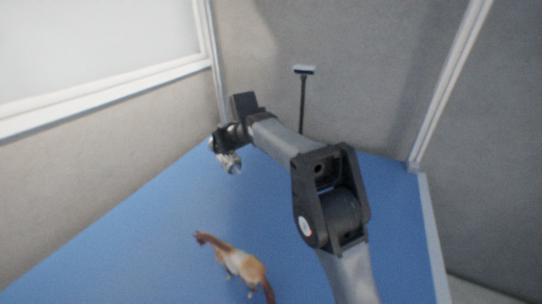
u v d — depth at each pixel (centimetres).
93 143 74.7
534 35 68.0
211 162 98.5
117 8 74.4
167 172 93.4
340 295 28.6
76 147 70.5
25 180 61.7
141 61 85.5
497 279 115.7
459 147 91.9
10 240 61.7
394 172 89.3
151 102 91.0
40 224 66.9
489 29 71.4
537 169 84.7
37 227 66.4
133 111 84.9
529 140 81.3
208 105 123.7
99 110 74.1
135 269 59.1
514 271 109.5
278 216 72.5
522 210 94.1
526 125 79.5
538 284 107.5
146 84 86.0
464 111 84.9
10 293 55.3
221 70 109.7
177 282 56.0
